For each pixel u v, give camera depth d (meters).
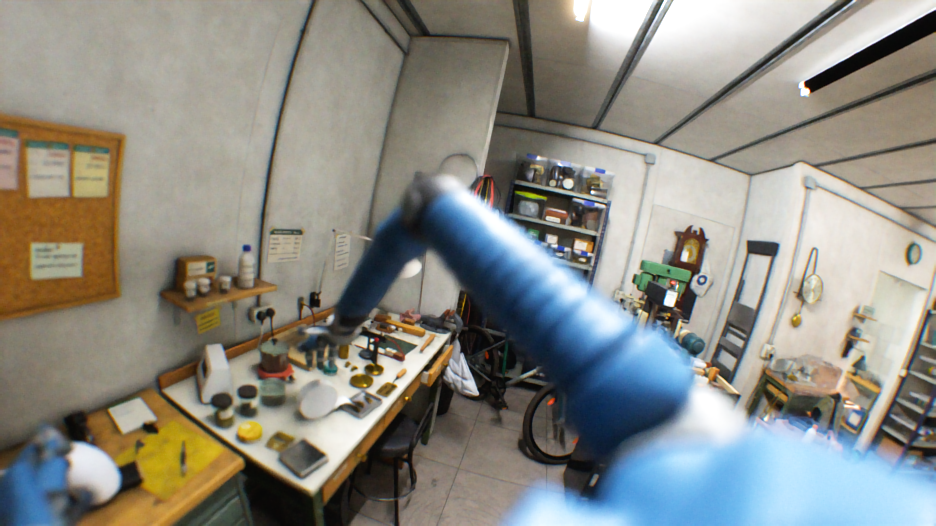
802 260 1.934
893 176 1.275
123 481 0.374
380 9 1.383
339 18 1.139
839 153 1.434
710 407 0.199
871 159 1.269
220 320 0.988
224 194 0.905
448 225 0.389
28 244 0.336
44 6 0.243
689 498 0.123
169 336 0.769
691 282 2.883
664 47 1.305
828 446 0.080
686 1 0.923
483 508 1.568
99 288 0.518
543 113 2.862
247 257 0.935
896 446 1.589
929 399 1.386
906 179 1.208
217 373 0.774
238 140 0.897
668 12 1.034
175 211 0.730
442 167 1.853
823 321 1.933
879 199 1.655
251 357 1.097
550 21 1.385
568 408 0.249
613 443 0.228
